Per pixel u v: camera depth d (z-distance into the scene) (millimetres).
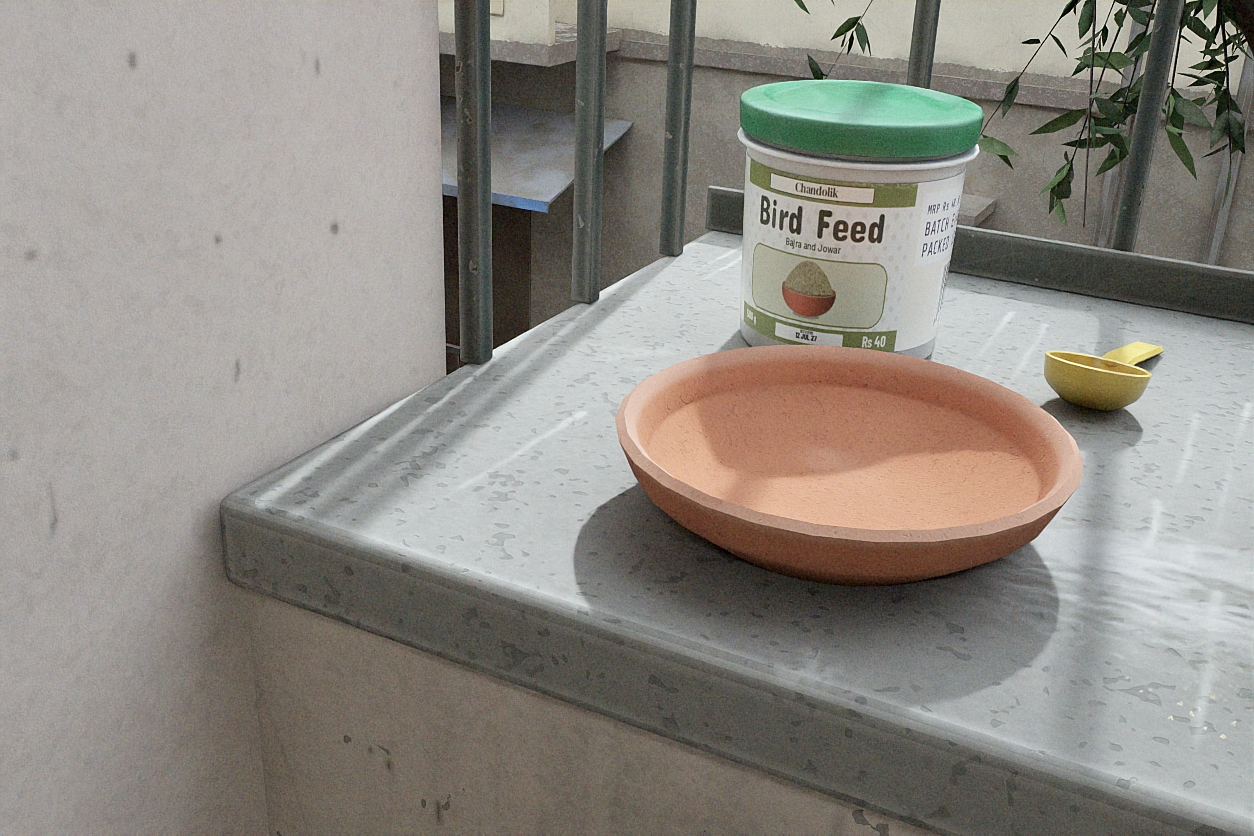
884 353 471
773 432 459
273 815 489
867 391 470
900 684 340
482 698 415
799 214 514
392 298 490
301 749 467
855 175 500
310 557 407
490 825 434
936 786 328
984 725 325
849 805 362
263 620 453
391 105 464
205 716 447
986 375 541
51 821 395
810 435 460
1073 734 323
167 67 371
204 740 449
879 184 501
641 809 399
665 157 660
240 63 395
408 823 454
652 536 407
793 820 373
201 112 386
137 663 412
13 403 350
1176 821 301
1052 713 330
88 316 365
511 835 431
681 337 569
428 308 512
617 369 532
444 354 529
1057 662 351
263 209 418
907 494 424
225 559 428
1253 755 318
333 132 440
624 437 398
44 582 372
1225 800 302
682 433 439
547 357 542
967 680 342
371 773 454
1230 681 346
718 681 349
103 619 395
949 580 389
